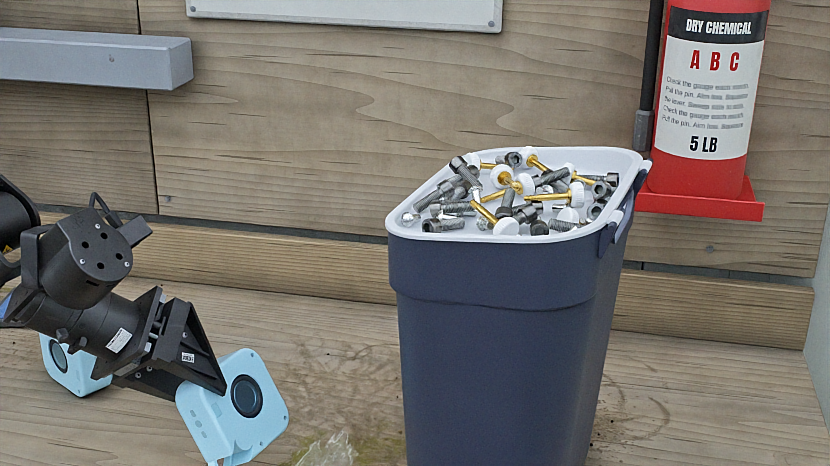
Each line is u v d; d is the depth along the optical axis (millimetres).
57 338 871
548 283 759
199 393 935
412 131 1324
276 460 1064
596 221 762
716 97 1084
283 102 1349
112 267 830
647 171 881
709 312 1308
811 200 1241
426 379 844
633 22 1203
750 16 1051
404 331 848
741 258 1292
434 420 857
